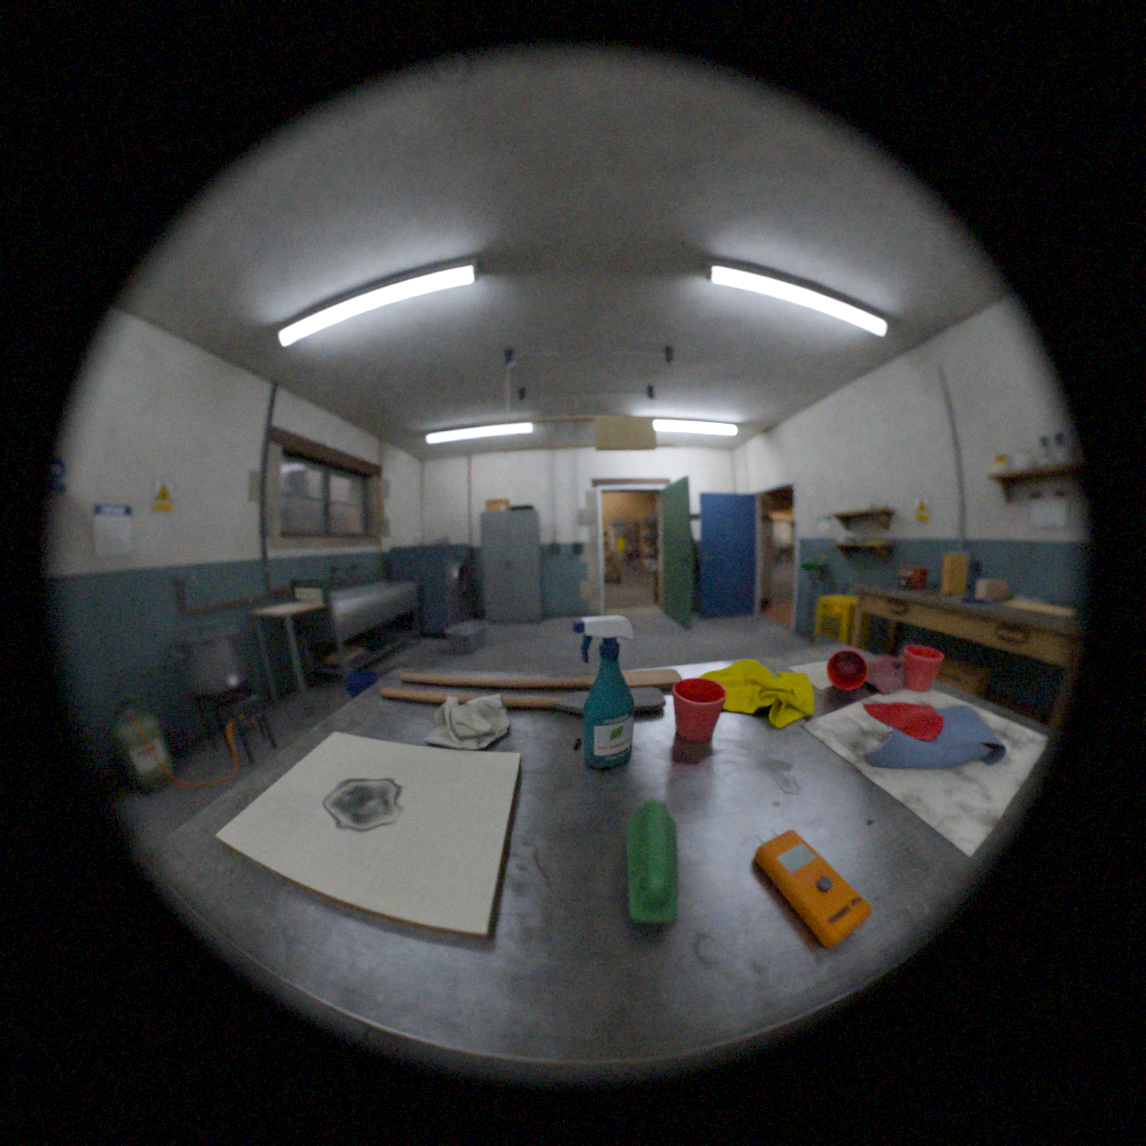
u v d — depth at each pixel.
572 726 0.566
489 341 1.976
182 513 1.111
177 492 1.056
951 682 0.983
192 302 0.631
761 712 0.531
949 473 1.198
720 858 0.234
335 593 2.756
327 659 2.338
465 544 4.597
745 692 0.603
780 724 0.469
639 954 0.140
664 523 4.823
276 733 1.404
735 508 4.278
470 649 3.371
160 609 0.940
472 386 2.672
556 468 4.910
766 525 4.886
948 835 0.119
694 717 0.467
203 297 0.653
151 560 0.890
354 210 0.653
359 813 0.276
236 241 0.492
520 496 4.961
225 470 1.441
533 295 1.510
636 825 0.280
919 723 0.307
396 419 3.158
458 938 0.154
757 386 2.532
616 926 0.173
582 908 0.197
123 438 0.606
